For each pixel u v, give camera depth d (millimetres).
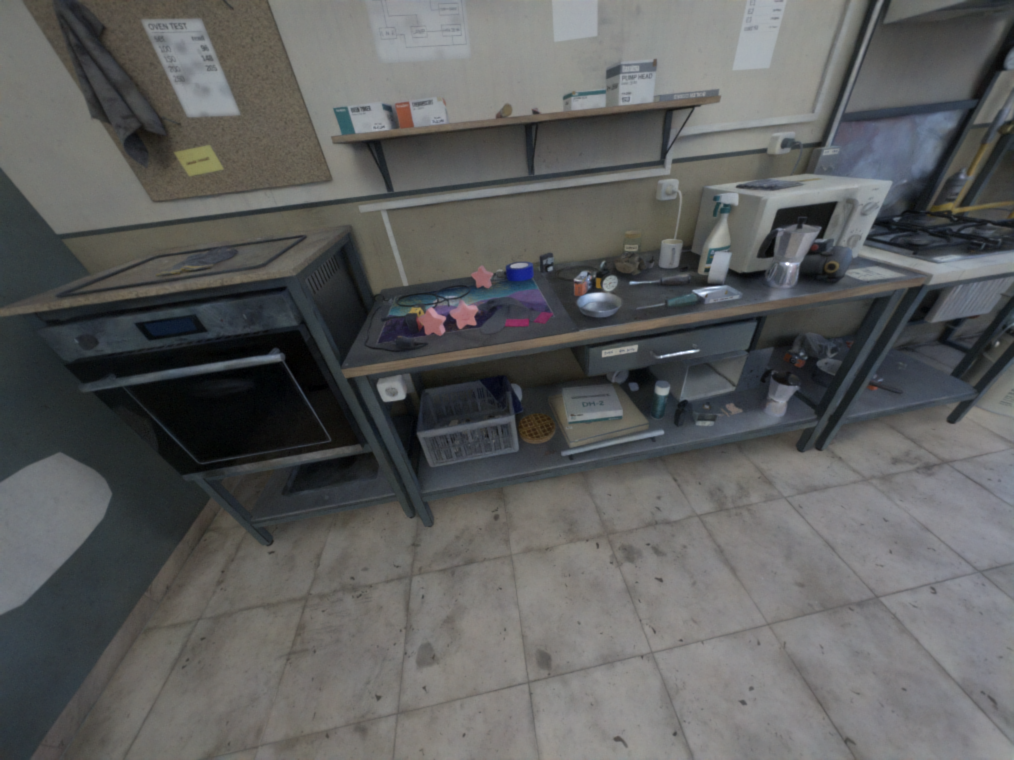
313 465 1602
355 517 1564
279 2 972
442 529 1476
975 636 1022
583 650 1085
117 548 1216
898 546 1250
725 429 1491
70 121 1039
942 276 1106
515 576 1289
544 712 976
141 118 997
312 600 1284
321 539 1489
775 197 1057
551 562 1319
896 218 1644
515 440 1442
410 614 1215
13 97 991
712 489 1515
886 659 999
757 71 1250
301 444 1131
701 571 1244
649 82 1095
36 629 982
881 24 1227
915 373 1706
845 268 1093
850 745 871
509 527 1455
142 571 1283
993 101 1443
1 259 1040
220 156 1133
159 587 1333
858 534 1298
